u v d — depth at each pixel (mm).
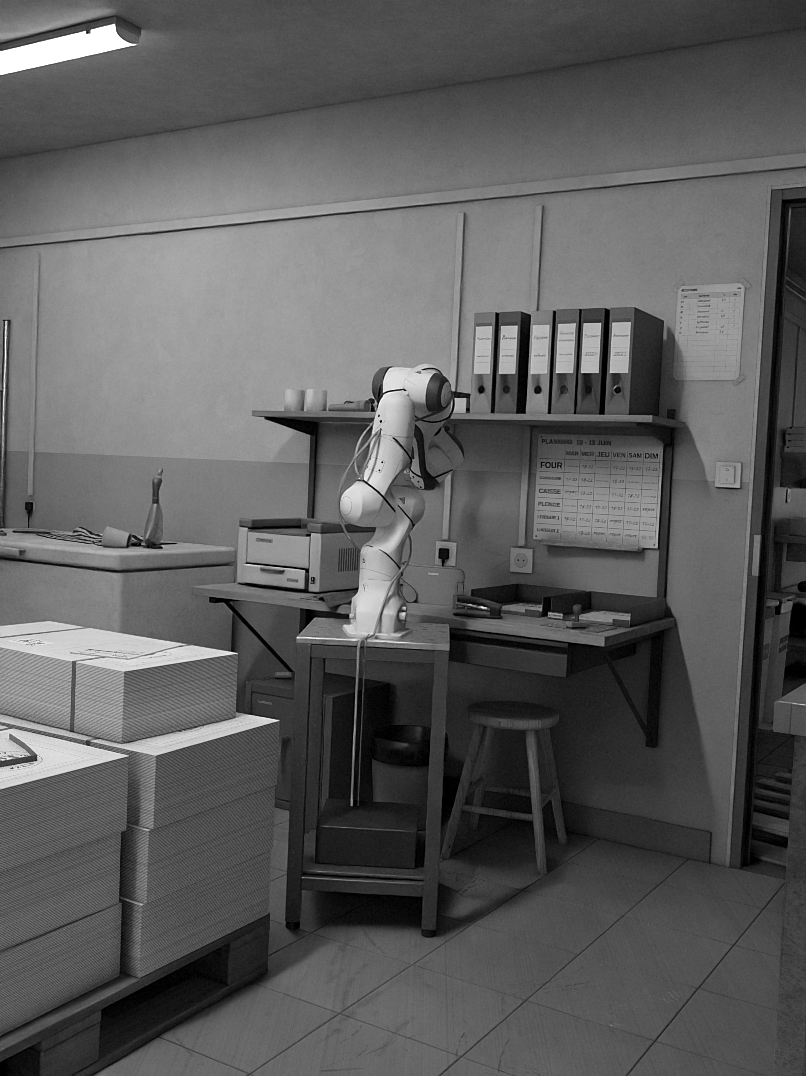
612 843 3655
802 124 3316
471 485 3924
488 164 3863
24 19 3513
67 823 2077
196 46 3673
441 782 2818
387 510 2920
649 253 3569
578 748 3733
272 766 2556
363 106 4128
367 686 3949
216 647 4291
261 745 2514
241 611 4484
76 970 2136
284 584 3794
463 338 3929
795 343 7144
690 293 3501
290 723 3833
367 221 4129
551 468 3749
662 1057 2302
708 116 3461
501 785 3887
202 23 3479
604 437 3649
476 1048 2304
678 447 3533
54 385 5027
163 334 4674
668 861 3505
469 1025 2399
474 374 3547
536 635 3141
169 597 4053
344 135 4175
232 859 2454
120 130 4646
